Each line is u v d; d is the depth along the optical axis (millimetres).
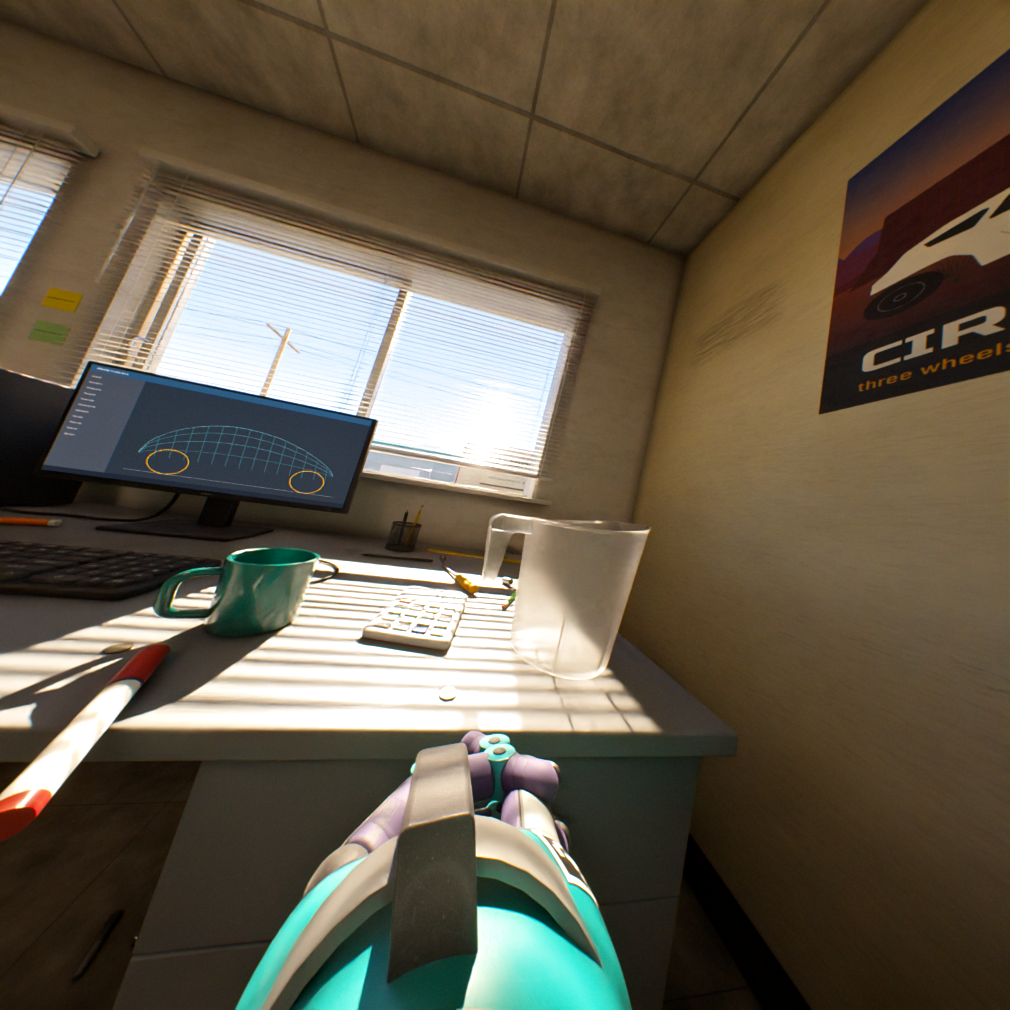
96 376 577
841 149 672
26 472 590
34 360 760
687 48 683
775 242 781
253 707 187
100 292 800
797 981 398
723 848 520
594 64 728
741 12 626
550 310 1104
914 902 332
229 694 194
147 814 536
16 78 803
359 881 53
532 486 1014
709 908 512
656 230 1111
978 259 421
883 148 586
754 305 790
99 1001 349
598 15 657
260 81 856
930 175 501
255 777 185
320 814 190
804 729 461
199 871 176
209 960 173
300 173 930
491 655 295
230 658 230
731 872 499
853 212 607
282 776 188
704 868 536
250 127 911
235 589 258
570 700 242
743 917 466
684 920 502
